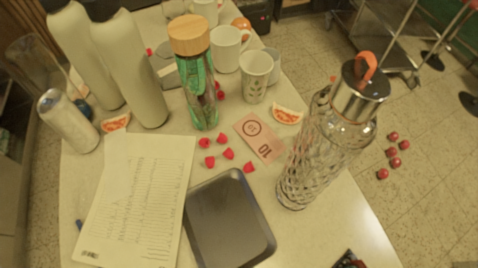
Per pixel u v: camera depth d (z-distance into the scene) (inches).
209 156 17.10
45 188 53.08
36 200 51.11
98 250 13.70
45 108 13.31
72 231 14.51
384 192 54.67
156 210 15.67
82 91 20.92
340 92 6.98
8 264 36.62
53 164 57.01
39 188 52.95
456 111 70.90
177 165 17.57
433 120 68.03
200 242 14.57
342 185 16.92
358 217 15.59
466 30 80.97
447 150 61.62
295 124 19.89
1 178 41.22
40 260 43.45
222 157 18.07
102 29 10.93
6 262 36.37
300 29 91.87
